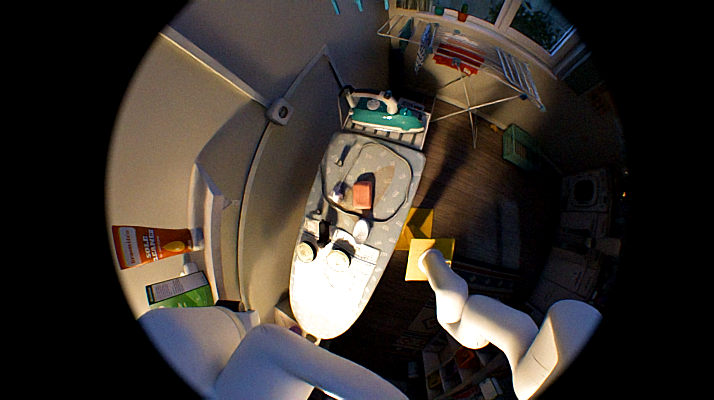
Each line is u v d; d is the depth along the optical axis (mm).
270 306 533
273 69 236
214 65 87
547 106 431
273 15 107
